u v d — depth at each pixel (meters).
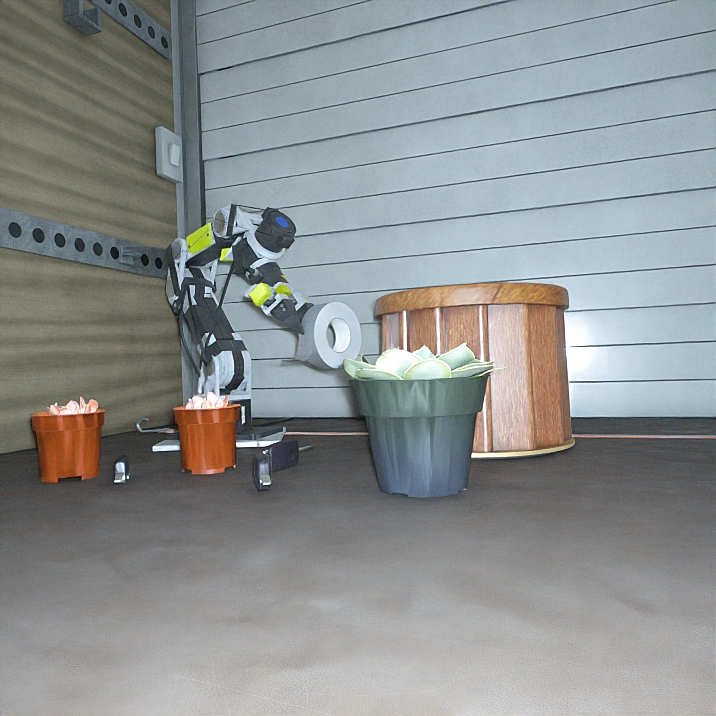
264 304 0.942
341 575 0.372
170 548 0.441
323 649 0.276
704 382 1.159
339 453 0.880
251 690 0.243
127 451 0.984
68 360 1.146
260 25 1.463
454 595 0.334
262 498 0.597
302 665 0.262
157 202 1.419
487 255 1.296
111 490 0.664
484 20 1.282
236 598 0.341
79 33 1.204
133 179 1.341
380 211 1.372
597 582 0.346
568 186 1.230
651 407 1.191
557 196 1.238
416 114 1.334
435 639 0.282
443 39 1.313
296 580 0.366
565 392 0.863
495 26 1.274
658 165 1.172
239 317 1.512
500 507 0.528
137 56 1.370
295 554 0.416
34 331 1.075
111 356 1.256
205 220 1.554
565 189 1.232
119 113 1.306
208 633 0.297
